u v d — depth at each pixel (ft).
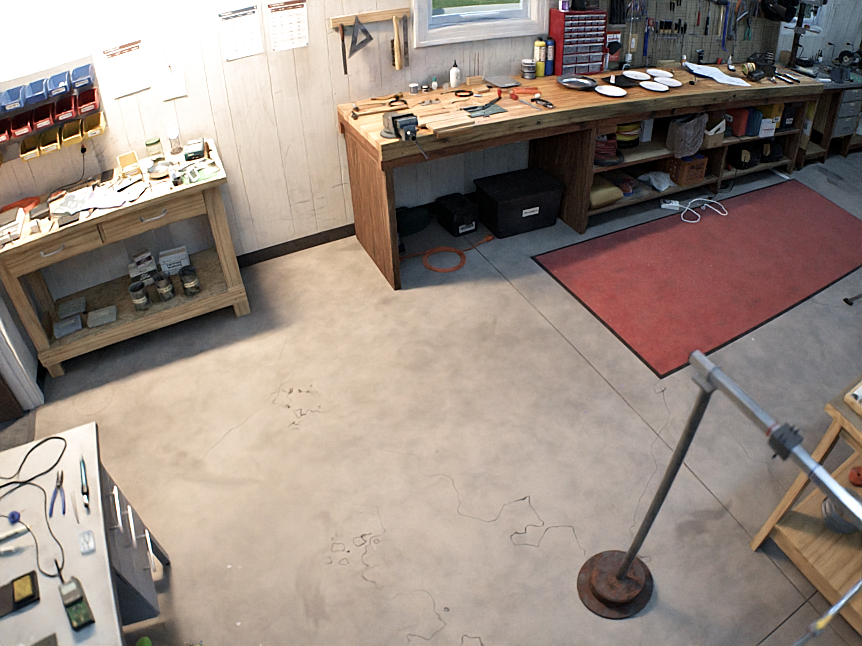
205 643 5.823
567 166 12.215
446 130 9.474
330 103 10.762
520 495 7.582
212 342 10.098
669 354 9.576
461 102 10.712
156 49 8.582
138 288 9.711
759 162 14.852
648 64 13.138
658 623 5.963
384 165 9.482
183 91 9.263
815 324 10.067
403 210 12.475
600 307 10.607
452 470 7.941
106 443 8.210
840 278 11.254
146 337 10.229
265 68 9.763
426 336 10.126
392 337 10.124
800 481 5.606
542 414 8.689
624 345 9.817
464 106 10.527
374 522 7.301
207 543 6.957
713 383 4.081
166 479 7.744
